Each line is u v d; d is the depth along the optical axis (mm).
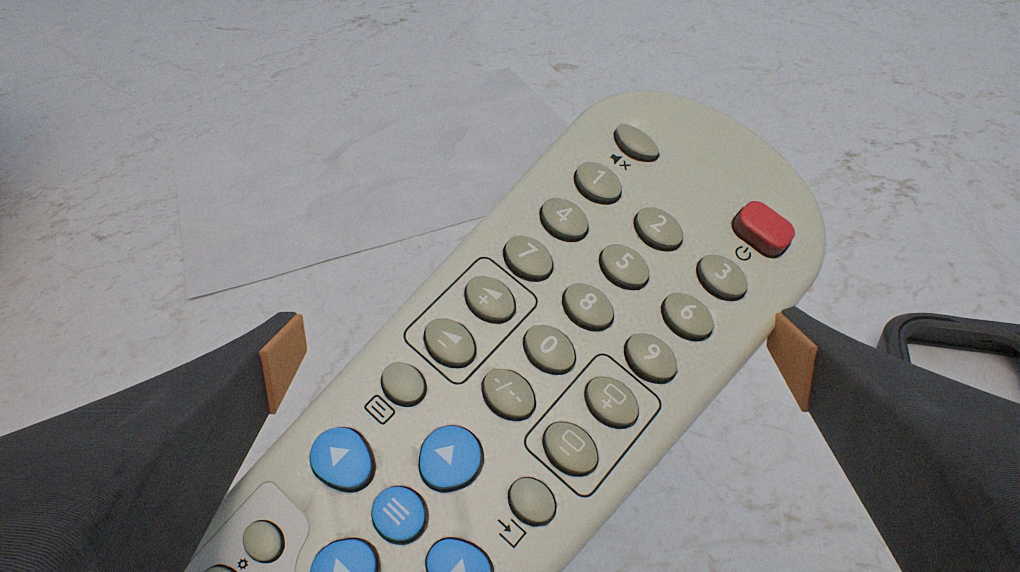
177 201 369
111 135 431
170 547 85
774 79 430
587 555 208
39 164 409
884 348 246
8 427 259
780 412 242
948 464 77
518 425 115
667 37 487
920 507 81
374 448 113
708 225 133
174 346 286
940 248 302
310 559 106
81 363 282
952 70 425
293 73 482
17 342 294
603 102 143
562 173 136
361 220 344
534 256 126
